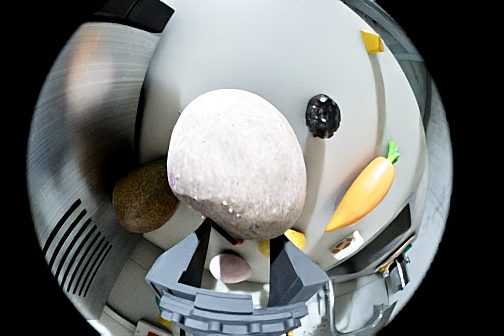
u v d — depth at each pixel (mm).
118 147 93
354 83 71
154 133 124
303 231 165
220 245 210
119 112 75
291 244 88
